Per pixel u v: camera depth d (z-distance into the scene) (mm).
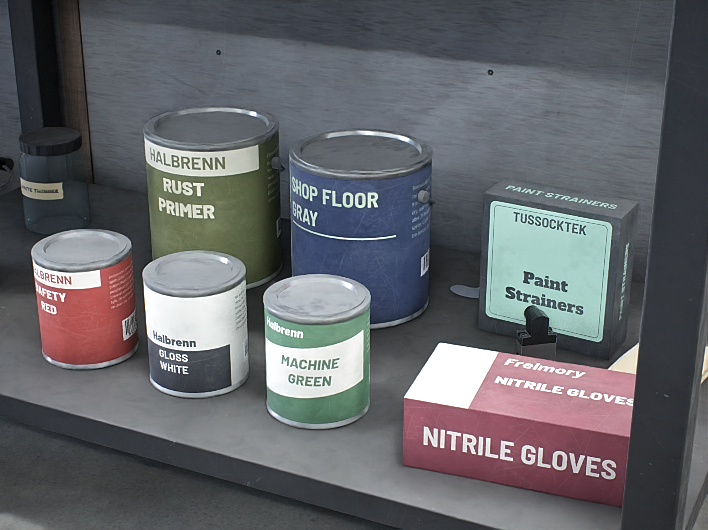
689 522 1131
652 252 956
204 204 1521
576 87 1565
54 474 1558
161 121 1590
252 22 1735
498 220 1412
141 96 1863
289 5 1700
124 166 1925
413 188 1433
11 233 1752
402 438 1254
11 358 1411
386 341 1449
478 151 1655
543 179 1629
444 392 1187
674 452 1009
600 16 1520
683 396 987
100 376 1372
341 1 1664
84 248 1385
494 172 1656
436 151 1682
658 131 1539
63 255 1368
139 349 1431
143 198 1879
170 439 1253
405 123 1687
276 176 1573
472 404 1166
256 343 1444
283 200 1819
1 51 1950
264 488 1220
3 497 1512
